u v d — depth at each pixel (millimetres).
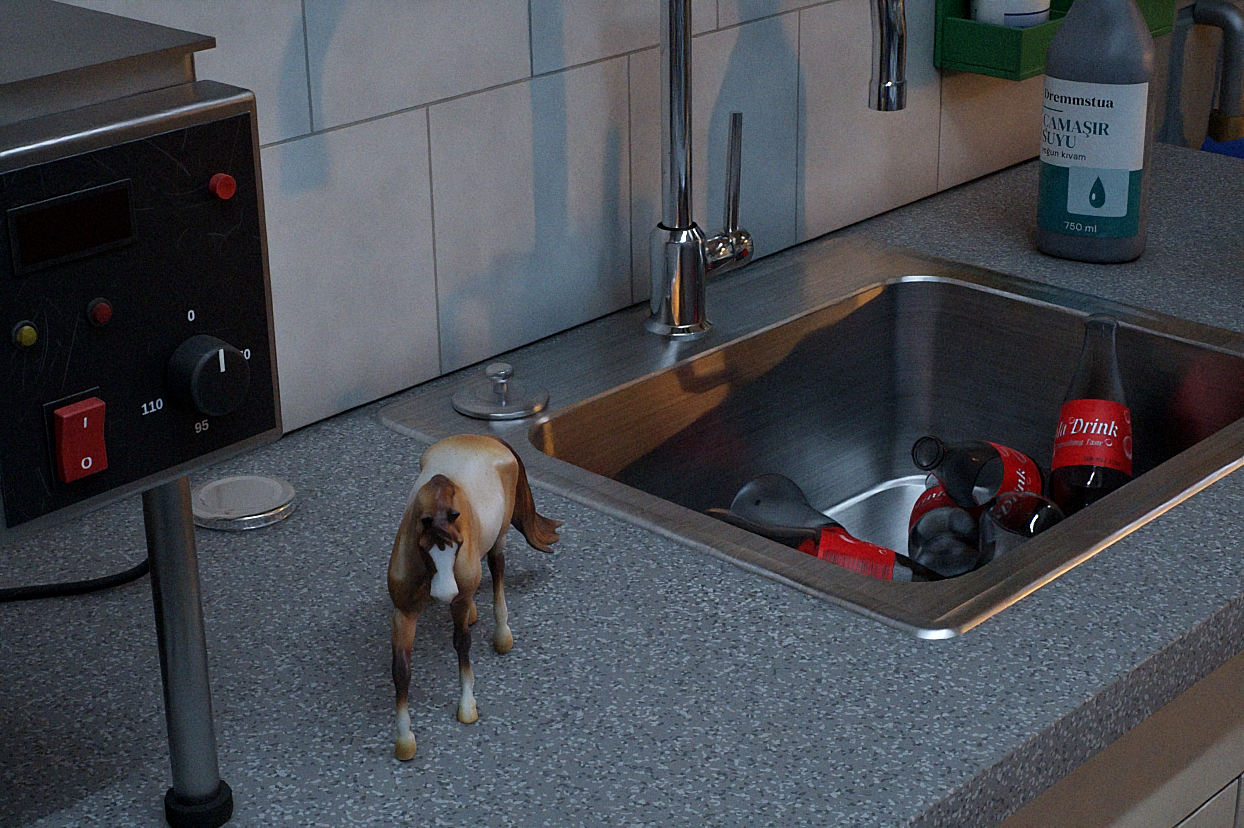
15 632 1217
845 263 1781
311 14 1395
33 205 816
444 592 1015
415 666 1173
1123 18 1709
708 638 1197
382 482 1398
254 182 893
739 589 1251
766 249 1800
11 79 838
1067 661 1166
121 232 848
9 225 811
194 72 904
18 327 824
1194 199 1938
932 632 1193
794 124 1785
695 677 1157
